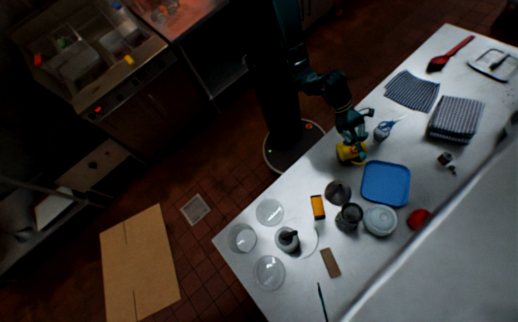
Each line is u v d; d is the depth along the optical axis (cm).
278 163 176.8
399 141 95.9
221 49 248.2
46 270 213.9
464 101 89.4
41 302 202.2
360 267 80.8
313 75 82.6
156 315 176.1
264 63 111.0
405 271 21.3
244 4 85.5
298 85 87.5
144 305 180.1
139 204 220.4
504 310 13.0
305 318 78.5
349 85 221.0
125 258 200.2
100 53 175.3
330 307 78.1
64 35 170.1
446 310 19.6
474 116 86.0
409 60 110.8
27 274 216.8
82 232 222.0
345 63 232.9
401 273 21.3
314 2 223.5
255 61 108.0
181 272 185.0
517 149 23.3
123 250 203.7
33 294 206.9
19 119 198.3
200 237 193.3
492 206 21.9
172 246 195.7
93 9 171.1
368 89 214.4
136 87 166.7
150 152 213.8
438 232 22.0
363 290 22.9
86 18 171.8
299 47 82.6
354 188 92.3
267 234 92.8
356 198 90.6
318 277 82.6
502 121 89.8
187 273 183.6
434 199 84.2
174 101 195.2
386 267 22.8
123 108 170.4
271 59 111.2
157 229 204.5
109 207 226.7
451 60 105.6
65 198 190.3
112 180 240.0
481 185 22.8
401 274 21.3
